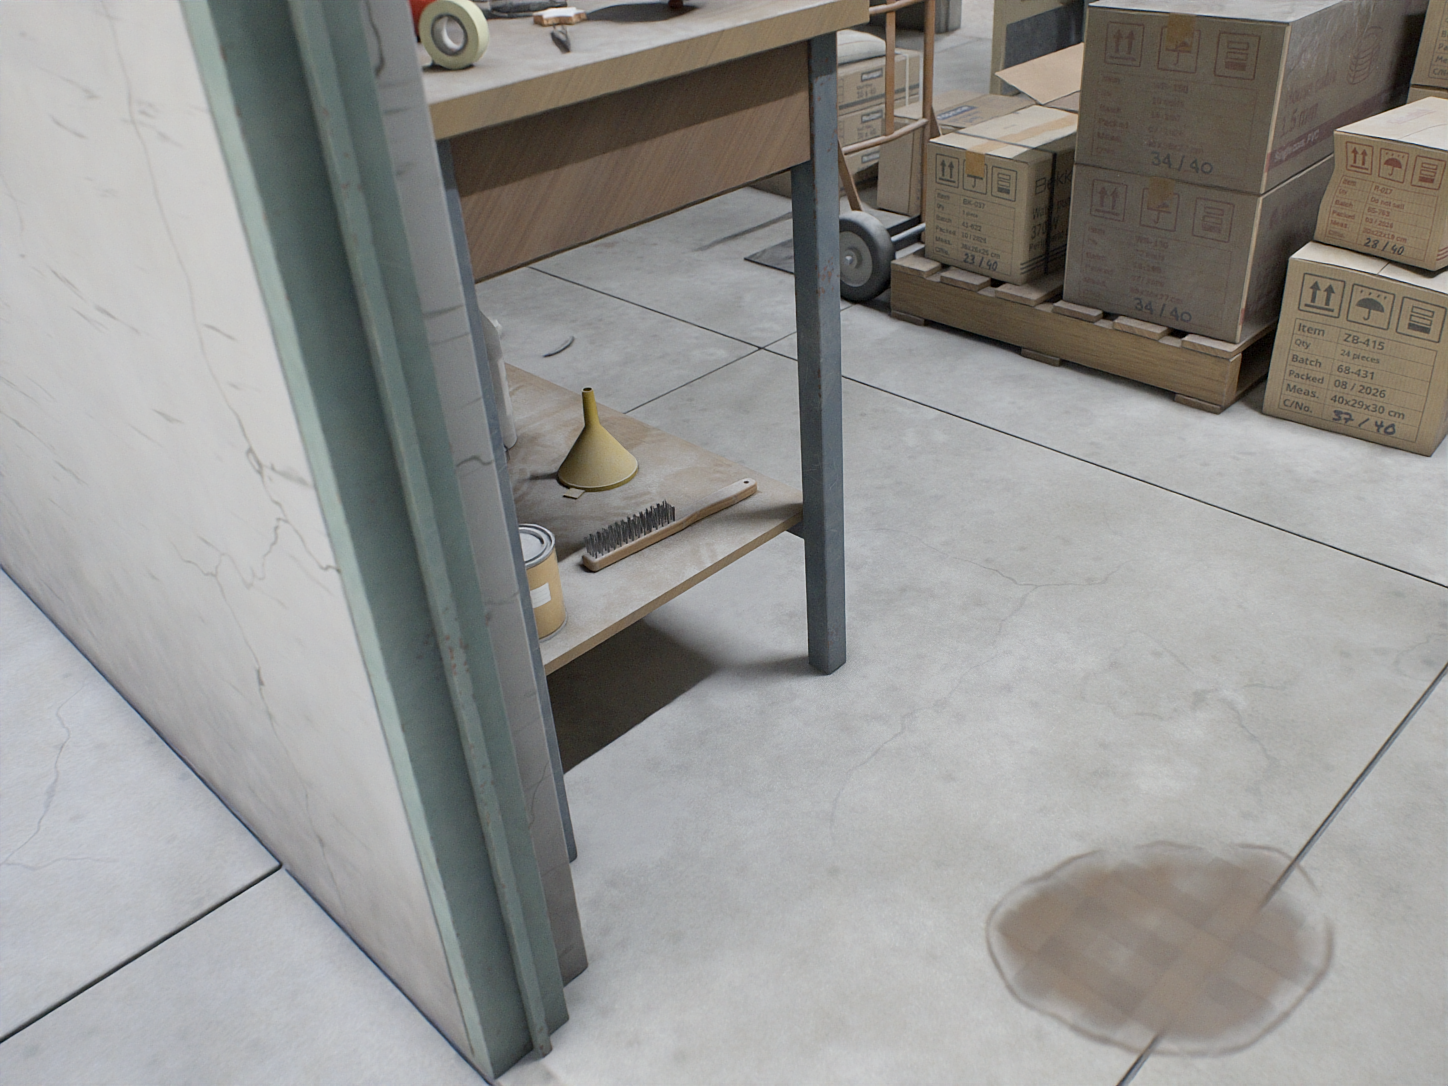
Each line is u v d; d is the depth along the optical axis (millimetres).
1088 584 1850
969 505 2059
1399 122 2068
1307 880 1358
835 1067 1200
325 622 989
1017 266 2502
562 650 1377
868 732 1603
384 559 903
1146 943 1300
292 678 1123
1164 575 1858
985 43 5095
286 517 950
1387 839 1401
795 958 1311
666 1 1286
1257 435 2201
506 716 1048
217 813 1546
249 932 1383
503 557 1031
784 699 1668
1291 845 1402
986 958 1297
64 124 938
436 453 904
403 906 1177
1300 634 1721
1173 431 2231
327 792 1201
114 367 1114
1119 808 1465
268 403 876
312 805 1264
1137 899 1349
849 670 1712
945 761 1549
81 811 1563
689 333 2735
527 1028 1217
